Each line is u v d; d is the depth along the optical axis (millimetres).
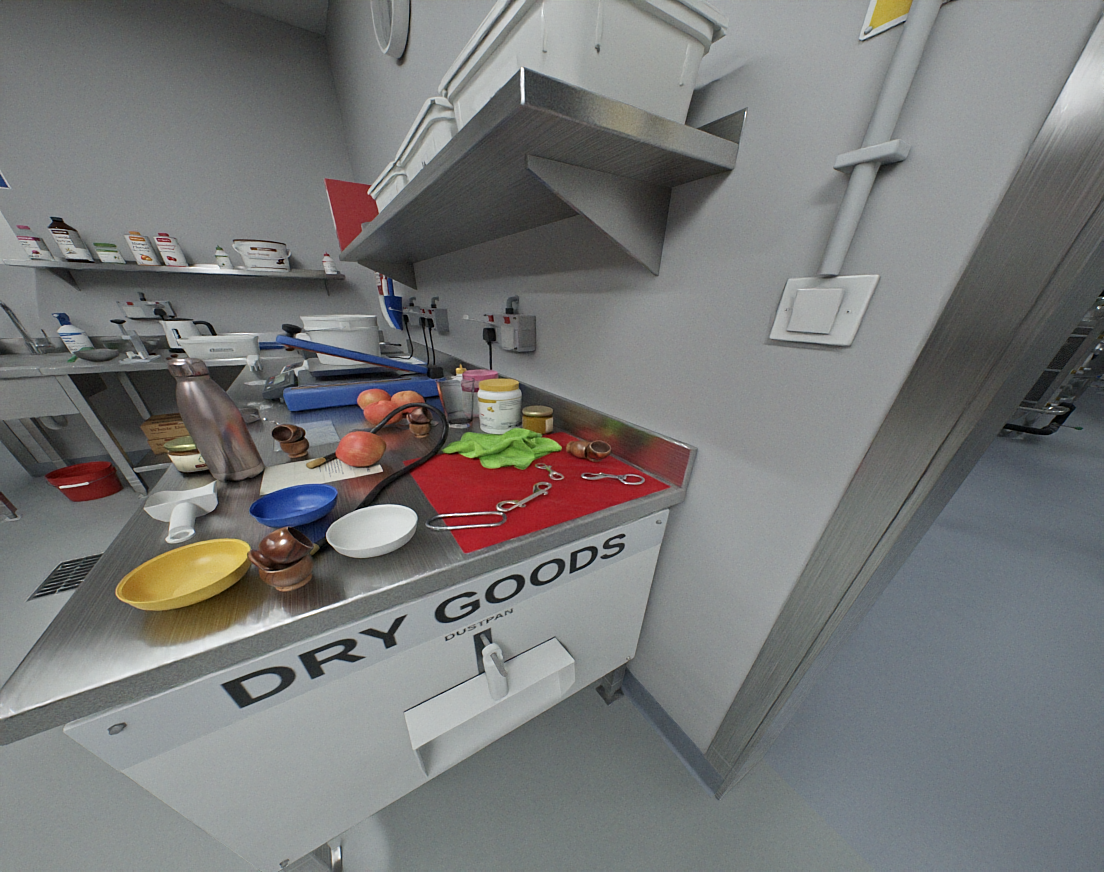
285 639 363
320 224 2261
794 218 404
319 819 543
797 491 480
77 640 333
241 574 386
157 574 390
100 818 746
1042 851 723
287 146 2045
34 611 1228
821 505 459
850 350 393
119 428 2216
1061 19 248
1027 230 277
